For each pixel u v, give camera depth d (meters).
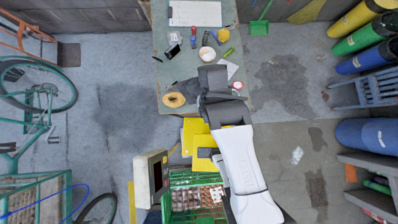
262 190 0.176
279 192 1.374
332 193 1.395
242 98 0.221
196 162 0.615
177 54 0.690
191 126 1.308
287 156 1.421
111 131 1.380
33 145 1.333
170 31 0.704
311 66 1.563
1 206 0.531
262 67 1.536
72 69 1.440
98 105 1.406
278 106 1.488
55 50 1.457
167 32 0.687
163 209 0.911
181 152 1.385
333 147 1.453
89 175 1.321
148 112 1.420
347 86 1.552
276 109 1.483
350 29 1.448
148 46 1.508
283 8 1.406
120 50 1.488
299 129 1.462
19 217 0.671
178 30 0.707
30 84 1.402
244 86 0.685
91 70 1.447
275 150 1.423
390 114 1.362
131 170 1.343
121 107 1.414
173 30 0.705
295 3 1.353
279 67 1.544
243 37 1.571
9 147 0.850
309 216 1.358
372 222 1.377
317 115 1.495
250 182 0.179
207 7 0.726
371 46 1.449
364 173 1.435
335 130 1.464
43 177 0.758
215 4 0.730
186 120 1.313
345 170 1.426
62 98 1.399
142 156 0.469
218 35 0.668
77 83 1.424
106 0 1.150
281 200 1.365
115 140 1.371
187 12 0.718
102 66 1.458
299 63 1.561
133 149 1.368
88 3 1.163
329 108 1.511
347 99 1.533
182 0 0.725
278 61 1.553
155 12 0.713
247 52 1.550
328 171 1.420
